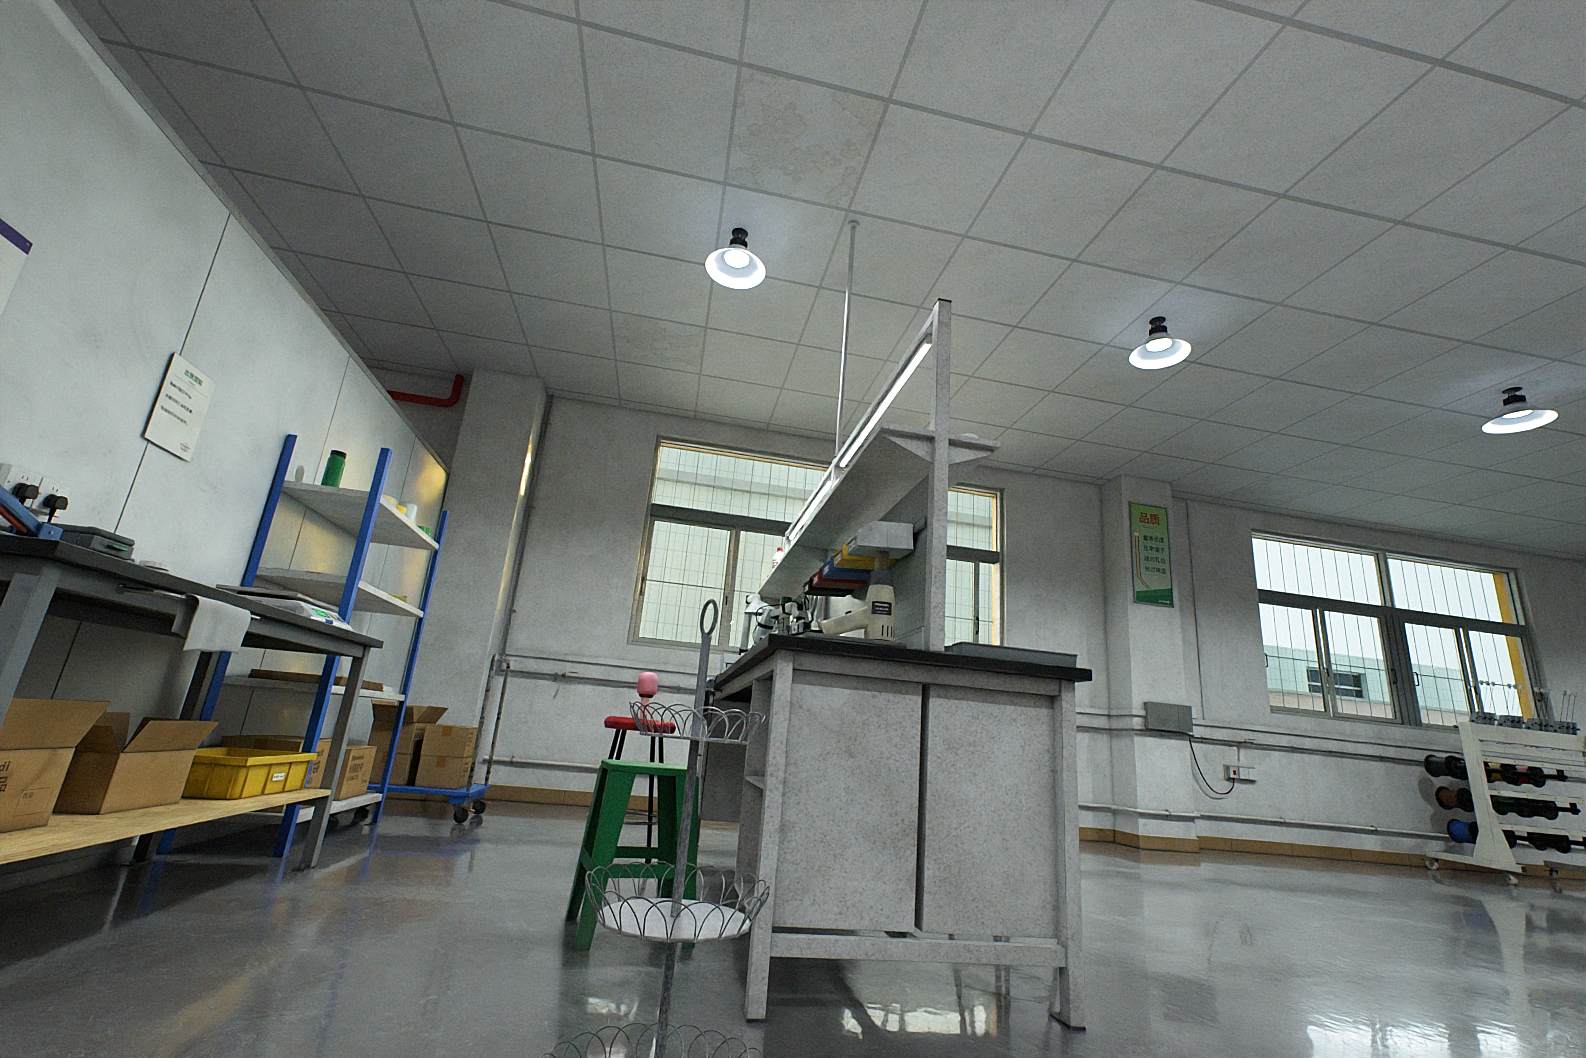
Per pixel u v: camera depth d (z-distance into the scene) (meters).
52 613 1.842
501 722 4.812
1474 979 2.339
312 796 2.312
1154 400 4.755
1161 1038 1.531
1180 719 5.441
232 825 2.858
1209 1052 1.483
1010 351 4.335
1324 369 4.241
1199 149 2.828
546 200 3.407
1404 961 2.486
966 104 2.714
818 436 5.784
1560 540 6.644
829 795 1.589
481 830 3.424
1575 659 6.808
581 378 5.149
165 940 1.615
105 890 1.970
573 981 1.546
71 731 1.512
